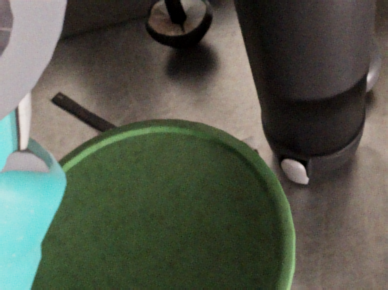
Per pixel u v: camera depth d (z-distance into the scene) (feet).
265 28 0.605
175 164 0.657
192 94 1.212
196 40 1.227
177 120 0.700
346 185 1.025
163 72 1.269
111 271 0.557
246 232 0.588
